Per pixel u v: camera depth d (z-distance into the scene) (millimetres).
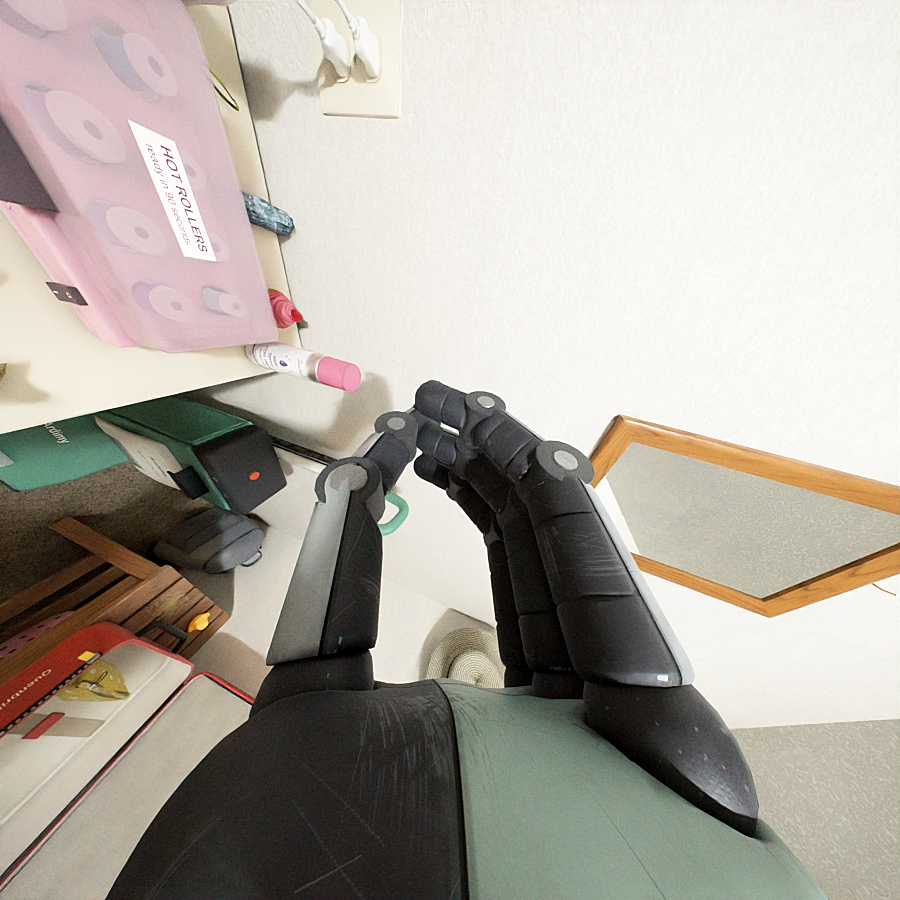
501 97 256
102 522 777
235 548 957
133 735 573
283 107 318
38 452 586
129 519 838
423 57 258
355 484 71
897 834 509
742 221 249
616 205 270
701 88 217
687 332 309
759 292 271
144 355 296
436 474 114
